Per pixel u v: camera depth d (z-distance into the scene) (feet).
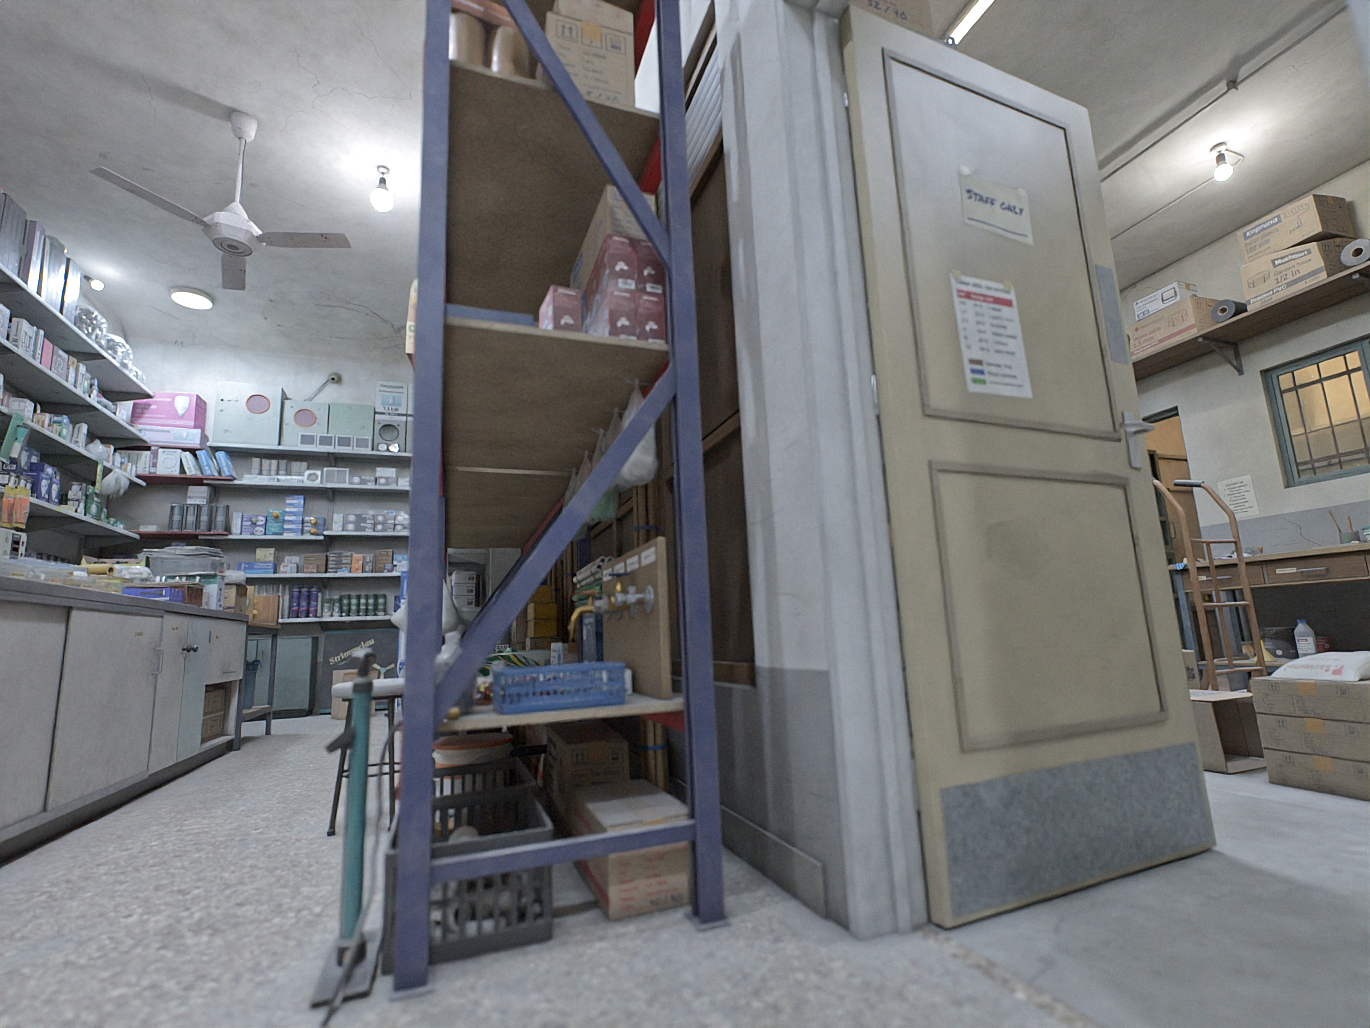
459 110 5.076
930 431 4.479
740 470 5.892
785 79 4.819
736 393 6.009
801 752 4.410
